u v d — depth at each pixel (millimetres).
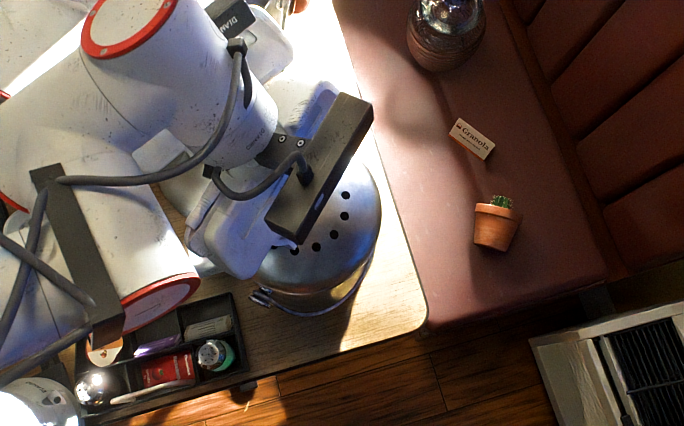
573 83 1143
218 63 406
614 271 1193
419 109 1229
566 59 1160
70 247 352
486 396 1509
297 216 434
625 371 1142
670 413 1067
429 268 1135
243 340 825
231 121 433
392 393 1511
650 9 908
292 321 832
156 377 802
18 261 343
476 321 1183
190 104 407
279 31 588
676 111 904
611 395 1114
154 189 886
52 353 324
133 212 380
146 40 362
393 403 1504
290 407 1501
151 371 804
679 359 1157
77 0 556
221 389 807
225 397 1507
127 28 371
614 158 1076
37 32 554
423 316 835
